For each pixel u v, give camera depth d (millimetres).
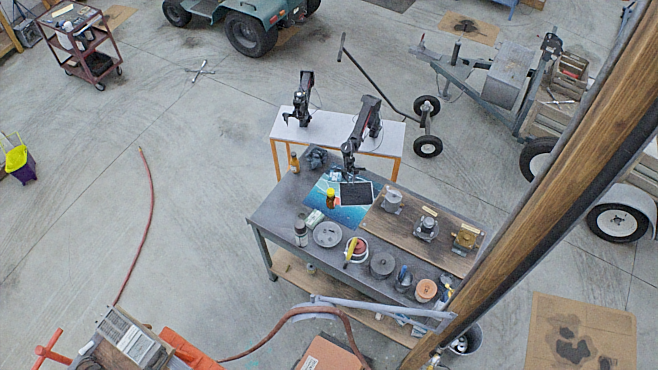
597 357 2543
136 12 4979
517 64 3274
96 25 4853
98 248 3049
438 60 3671
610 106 551
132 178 3436
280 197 2309
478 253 2112
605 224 2996
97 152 3609
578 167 670
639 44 474
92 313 2745
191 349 1701
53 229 3137
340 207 2271
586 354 2562
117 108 3935
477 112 3878
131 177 3443
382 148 2529
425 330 2286
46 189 3370
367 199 2299
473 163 3526
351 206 2275
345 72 4181
